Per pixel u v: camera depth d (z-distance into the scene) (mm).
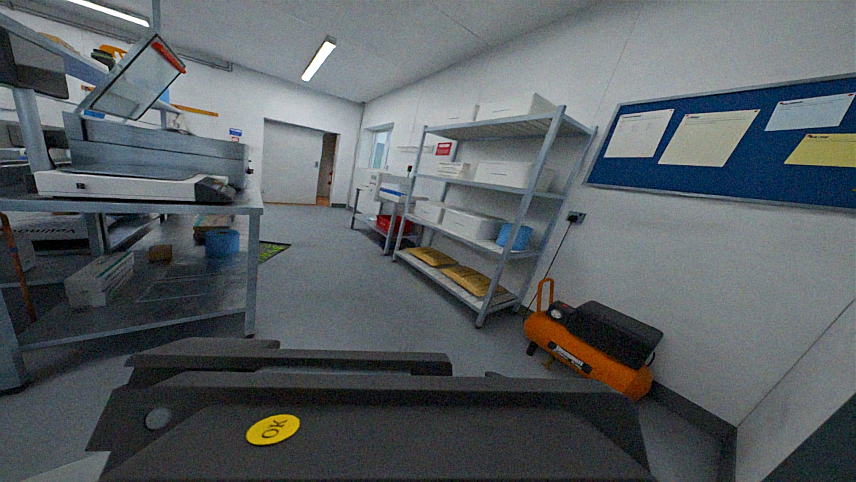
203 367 63
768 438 746
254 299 1110
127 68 933
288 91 3781
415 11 1712
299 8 1872
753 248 945
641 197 1221
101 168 792
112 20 2546
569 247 1490
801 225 864
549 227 1558
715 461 908
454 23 1780
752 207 950
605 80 1362
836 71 820
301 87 3853
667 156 1139
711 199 1035
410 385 53
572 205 1483
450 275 1832
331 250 2497
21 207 657
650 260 1187
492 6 1556
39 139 669
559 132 1512
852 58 799
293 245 2481
